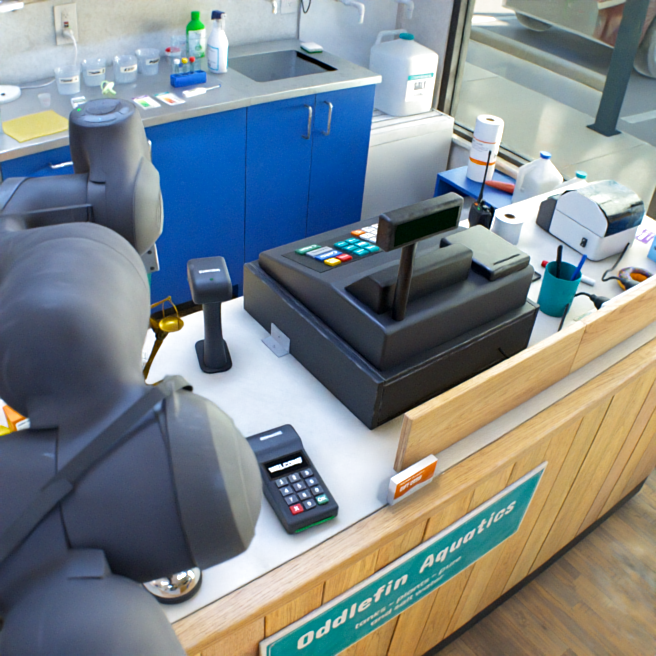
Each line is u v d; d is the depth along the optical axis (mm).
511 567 1715
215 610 903
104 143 694
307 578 956
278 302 1303
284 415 1207
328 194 2936
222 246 2737
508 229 1693
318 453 1144
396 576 1203
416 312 1142
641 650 1801
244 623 908
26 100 2292
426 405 1066
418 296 1169
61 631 314
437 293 1189
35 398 398
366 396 1167
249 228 2772
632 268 1631
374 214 3302
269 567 965
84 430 393
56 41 2417
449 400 1080
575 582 1983
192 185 2491
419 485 1086
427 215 1009
